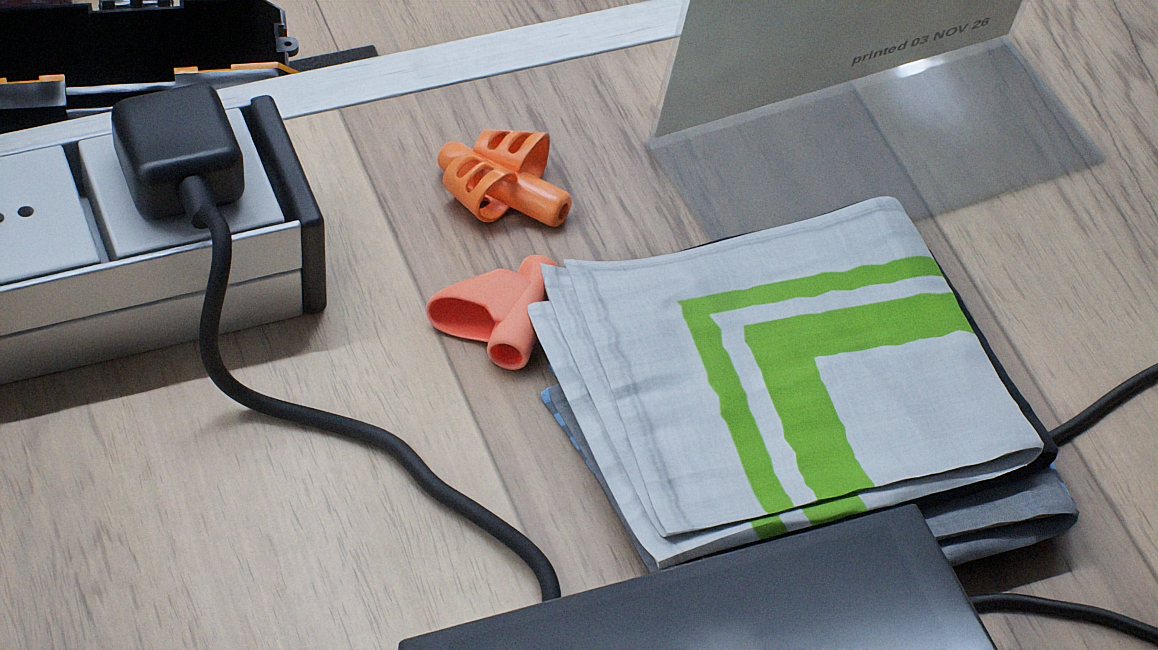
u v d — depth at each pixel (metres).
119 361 0.898
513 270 0.934
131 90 1.401
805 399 0.880
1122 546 0.868
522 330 0.898
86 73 1.977
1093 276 0.946
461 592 0.843
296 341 0.908
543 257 0.919
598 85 0.998
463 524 0.860
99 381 0.892
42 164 0.894
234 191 0.877
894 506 0.852
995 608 0.849
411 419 0.888
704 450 0.863
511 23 2.245
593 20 1.022
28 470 0.866
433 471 0.874
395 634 0.831
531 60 1.006
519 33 1.015
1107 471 0.888
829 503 0.844
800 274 0.918
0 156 0.897
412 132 0.977
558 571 0.850
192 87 0.887
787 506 0.842
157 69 1.984
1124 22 1.036
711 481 0.855
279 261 0.891
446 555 0.852
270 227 0.881
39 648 0.821
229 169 0.869
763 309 0.905
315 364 0.902
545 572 0.840
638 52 1.011
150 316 0.889
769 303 0.907
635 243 0.946
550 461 0.879
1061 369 0.917
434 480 0.863
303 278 0.901
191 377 0.895
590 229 0.949
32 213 0.883
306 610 0.835
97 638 0.824
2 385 0.889
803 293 0.911
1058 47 1.025
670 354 0.890
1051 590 0.855
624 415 0.872
